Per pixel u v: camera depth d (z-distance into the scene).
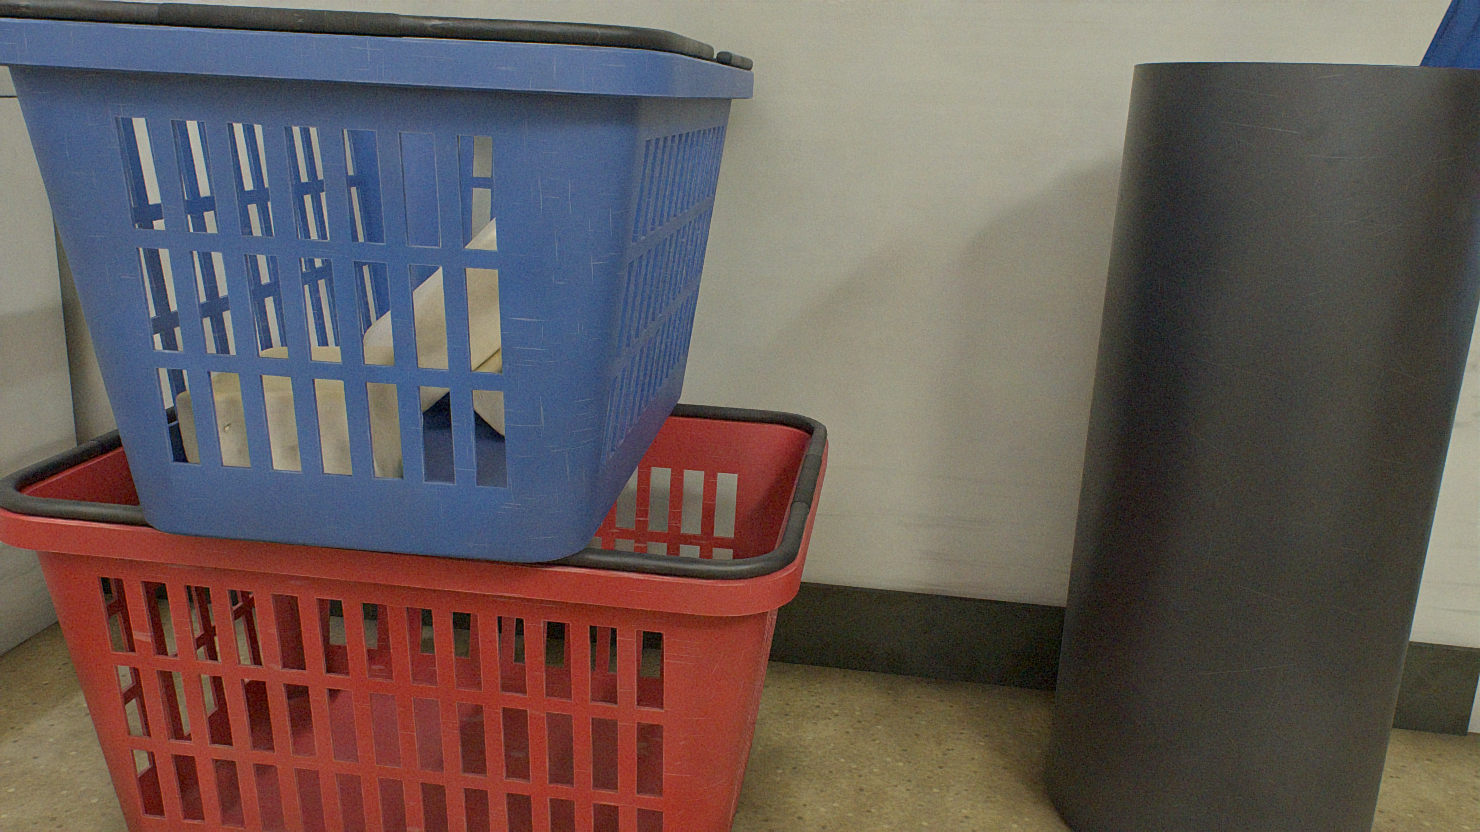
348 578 0.597
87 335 1.022
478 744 0.849
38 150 0.514
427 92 0.481
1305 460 0.651
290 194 0.503
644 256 0.581
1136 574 0.714
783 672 0.982
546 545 0.556
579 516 0.562
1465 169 0.617
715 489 0.855
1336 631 0.676
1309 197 0.620
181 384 0.627
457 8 0.910
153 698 0.661
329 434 0.591
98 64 0.478
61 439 1.004
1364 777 0.718
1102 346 0.744
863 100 0.886
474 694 0.629
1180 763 0.714
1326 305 0.629
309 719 0.872
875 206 0.904
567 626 0.884
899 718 0.918
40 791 0.781
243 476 0.556
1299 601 0.670
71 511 0.610
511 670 0.895
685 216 0.704
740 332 0.942
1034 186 0.884
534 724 0.631
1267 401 0.649
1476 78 0.604
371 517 0.557
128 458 0.568
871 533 0.969
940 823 0.788
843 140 0.895
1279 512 0.660
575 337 0.519
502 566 0.583
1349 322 0.630
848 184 0.902
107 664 0.657
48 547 0.616
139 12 0.472
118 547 0.611
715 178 0.826
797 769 0.842
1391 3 0.822
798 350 0.939
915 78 0.877
